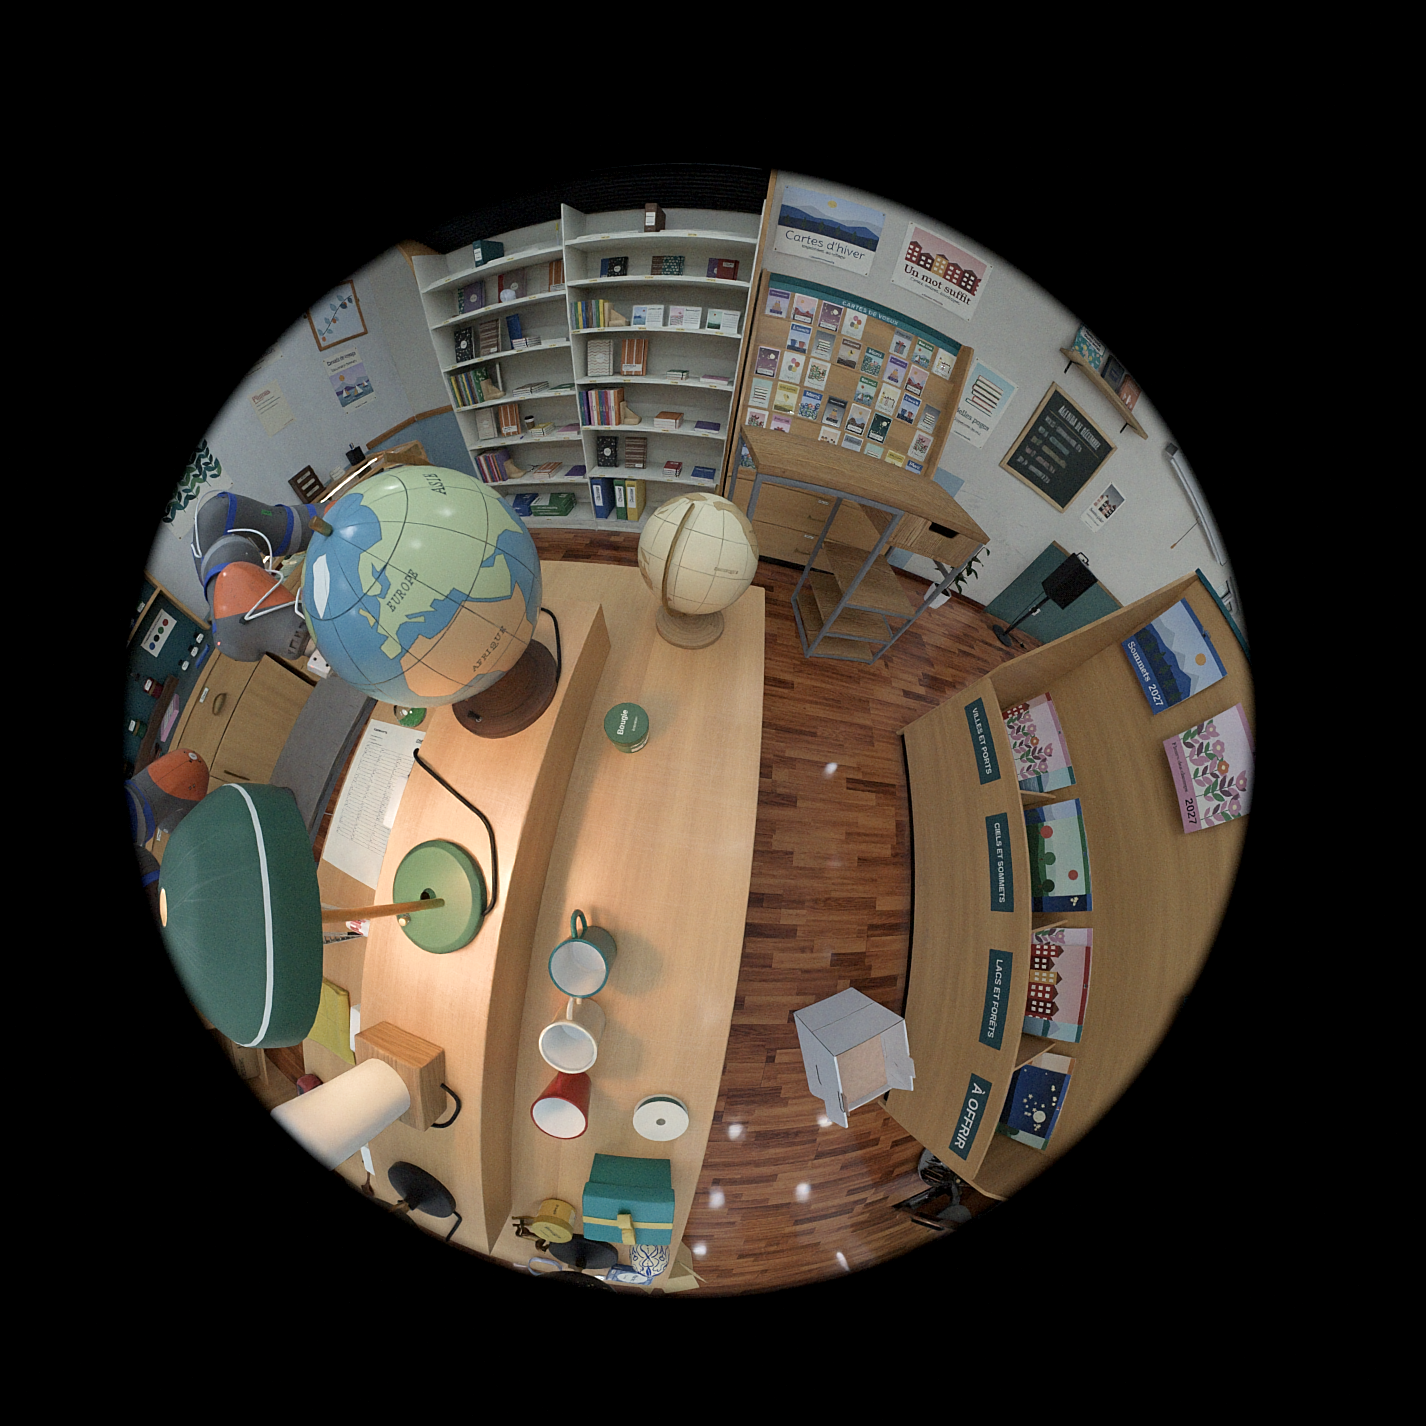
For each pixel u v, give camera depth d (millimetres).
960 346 611
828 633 1464
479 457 1448
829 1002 953
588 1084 293
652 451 1652
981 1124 312
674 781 524
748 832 498
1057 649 687
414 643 176
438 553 161
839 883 1198
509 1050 289
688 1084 320
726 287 658
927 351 714
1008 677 899
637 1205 153
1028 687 908
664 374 1167
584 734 544
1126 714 495
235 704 545
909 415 1011
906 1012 898
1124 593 1252
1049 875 686
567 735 468
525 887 365
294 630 273
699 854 478
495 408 1302
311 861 100
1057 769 761
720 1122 735
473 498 178
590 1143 253
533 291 651
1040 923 613
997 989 571
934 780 1184
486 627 216
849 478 772
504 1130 221
